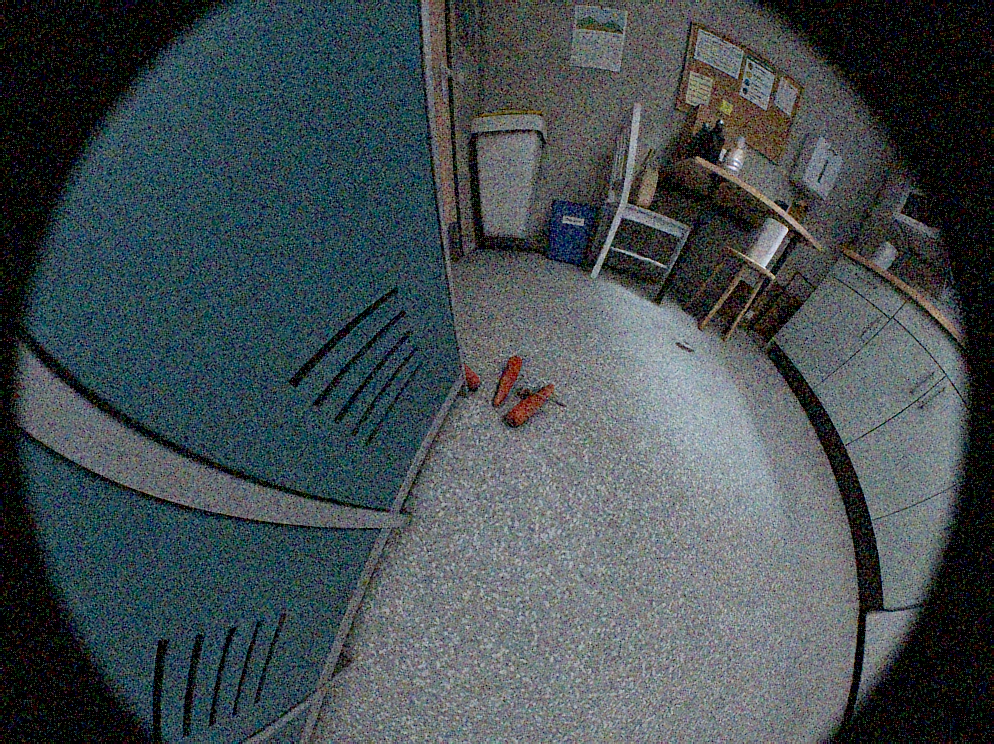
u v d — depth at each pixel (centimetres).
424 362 23.2
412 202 11.9
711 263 80.6
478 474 34.4
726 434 36.9
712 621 13.1
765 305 66.5
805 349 38.3
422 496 31.7
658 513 28.1
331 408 11.7
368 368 14.5
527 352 54.0
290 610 7.2
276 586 6.7
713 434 37.2
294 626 7.1
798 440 31.3
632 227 92.3
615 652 15.0
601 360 52.9
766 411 41.1
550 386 43.6
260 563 6.0
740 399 44.8
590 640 17.0
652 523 27.1
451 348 29.7
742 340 75.3
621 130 39.7
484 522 29.4
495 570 24.8
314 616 9.4
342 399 12.6
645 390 46.4
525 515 30.0
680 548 23.3
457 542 27.4
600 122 48.0
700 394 45.8
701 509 26.8
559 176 83.6
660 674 10.4
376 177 7.9
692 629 13.7
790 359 49.2
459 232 101.6
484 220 101.6
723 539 22.0
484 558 25.9
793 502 20.1
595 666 14.1
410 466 26.3
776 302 58.7
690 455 34.4
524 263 106.2
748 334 83.5
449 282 22.5
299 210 5.2
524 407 38.5
